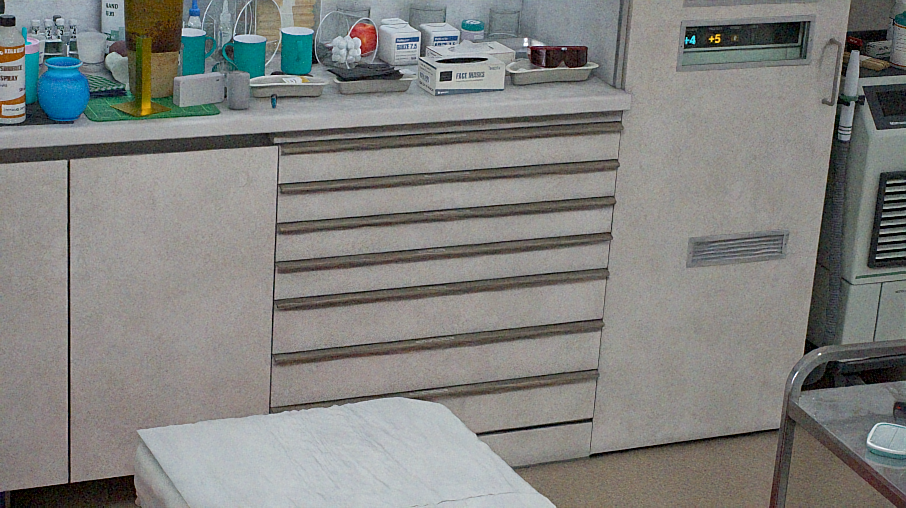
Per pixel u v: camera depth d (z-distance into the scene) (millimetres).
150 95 4563
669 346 5312
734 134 5163
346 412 3877
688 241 5220
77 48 4933
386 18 5303
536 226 5012
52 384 4640
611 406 5304
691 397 5399
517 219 4983
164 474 3613
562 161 4977
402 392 5028
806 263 5398
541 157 4949
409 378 5017
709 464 5347
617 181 5071
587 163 5002
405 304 4940
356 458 3676
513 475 3653
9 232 4473
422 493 3546
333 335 4889
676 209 5171
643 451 5396
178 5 4595
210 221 4657
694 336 5333
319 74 4948
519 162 4930
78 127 4427
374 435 3780
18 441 4655
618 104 4949
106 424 4730
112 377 4694
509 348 5105
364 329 4918
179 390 4775
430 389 5056
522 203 4982
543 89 4949
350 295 4862
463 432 3824
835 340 5634
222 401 4831
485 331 5067
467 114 4793
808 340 5772
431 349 5014
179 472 3596
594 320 5182
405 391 5035
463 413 5117
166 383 4755
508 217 4971
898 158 5460
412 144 4796
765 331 5422
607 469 5281
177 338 4726
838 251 5472
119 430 4749
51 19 4949
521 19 5459
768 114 5183
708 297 5308
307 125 4637
